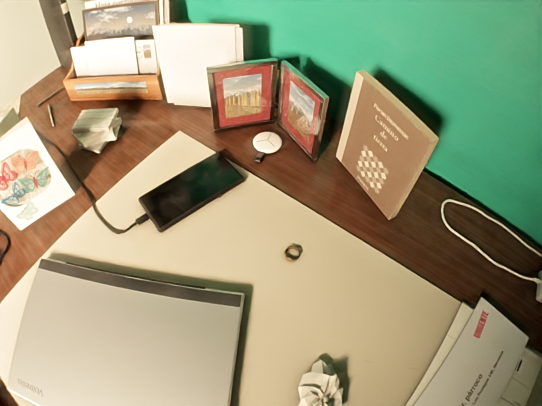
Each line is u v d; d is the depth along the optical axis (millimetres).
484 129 464
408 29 436
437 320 422
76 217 499
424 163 407
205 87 607
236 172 541
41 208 487
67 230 482
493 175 505
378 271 465
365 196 541
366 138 486
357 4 457
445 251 487
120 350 371
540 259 477
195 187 522
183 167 559
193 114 638
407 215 523
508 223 542
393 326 419
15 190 433
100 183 539
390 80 523
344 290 448
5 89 727
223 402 346
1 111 656
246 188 539
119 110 646
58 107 659
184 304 413
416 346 402
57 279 417
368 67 532
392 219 518
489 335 396
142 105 654
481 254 484
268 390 371
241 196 530
